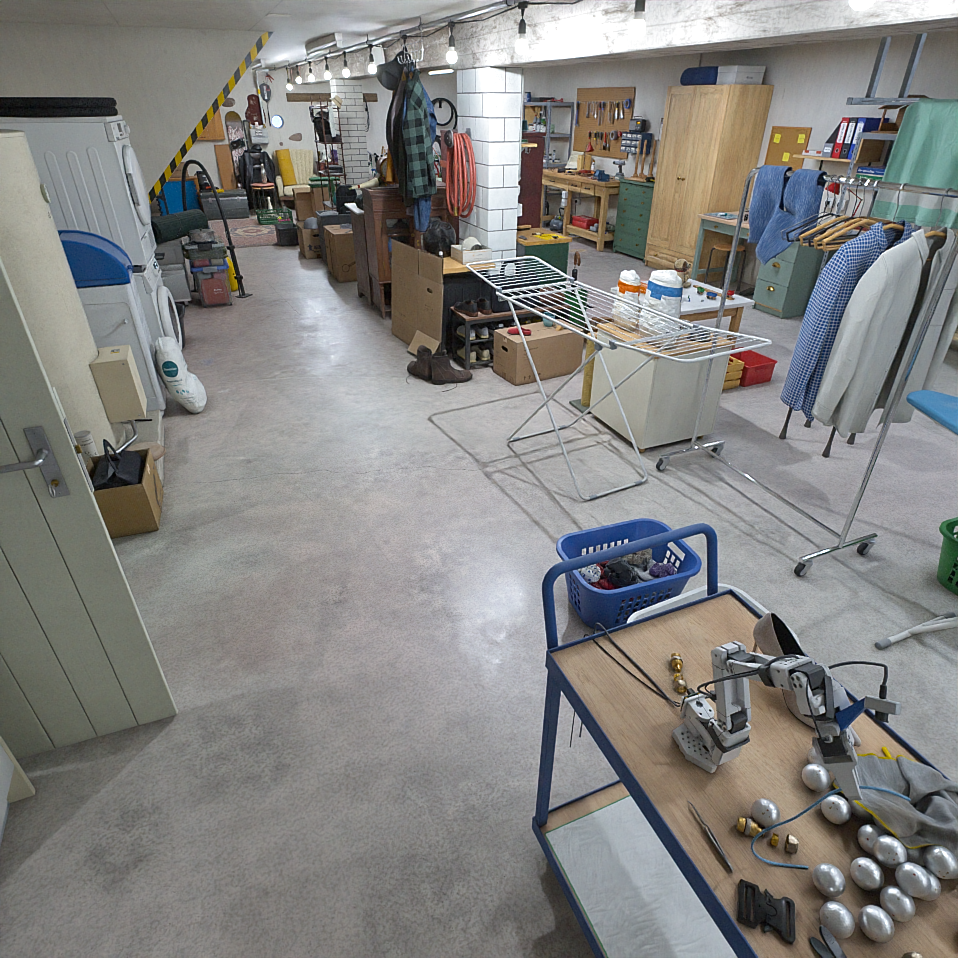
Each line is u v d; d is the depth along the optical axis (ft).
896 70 17.192
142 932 5.145
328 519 10.214
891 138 16.284
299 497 10.778
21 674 5.978
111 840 5.783
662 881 4.953
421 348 15.126
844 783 2.662
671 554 8.497
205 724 6.858
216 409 13.831
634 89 26.907
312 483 11.172
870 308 7.050
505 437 12.713
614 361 12.232
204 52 17.132
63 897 5.369
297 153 38.594
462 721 6.899
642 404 11.674
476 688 7.286
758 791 3.448
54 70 16.122
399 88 15.556
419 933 5.143
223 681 7.366
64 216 12.474
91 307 11.855
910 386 8.111
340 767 6.420
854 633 8.052
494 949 5.047
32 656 5.926
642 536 8.825
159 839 5.791
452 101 41.229
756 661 3.192
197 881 5.481
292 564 9.223
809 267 19.085
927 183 9.148
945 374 15.698
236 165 37.949
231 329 18.648
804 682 2.738
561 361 15.307
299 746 6.628
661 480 11.286
